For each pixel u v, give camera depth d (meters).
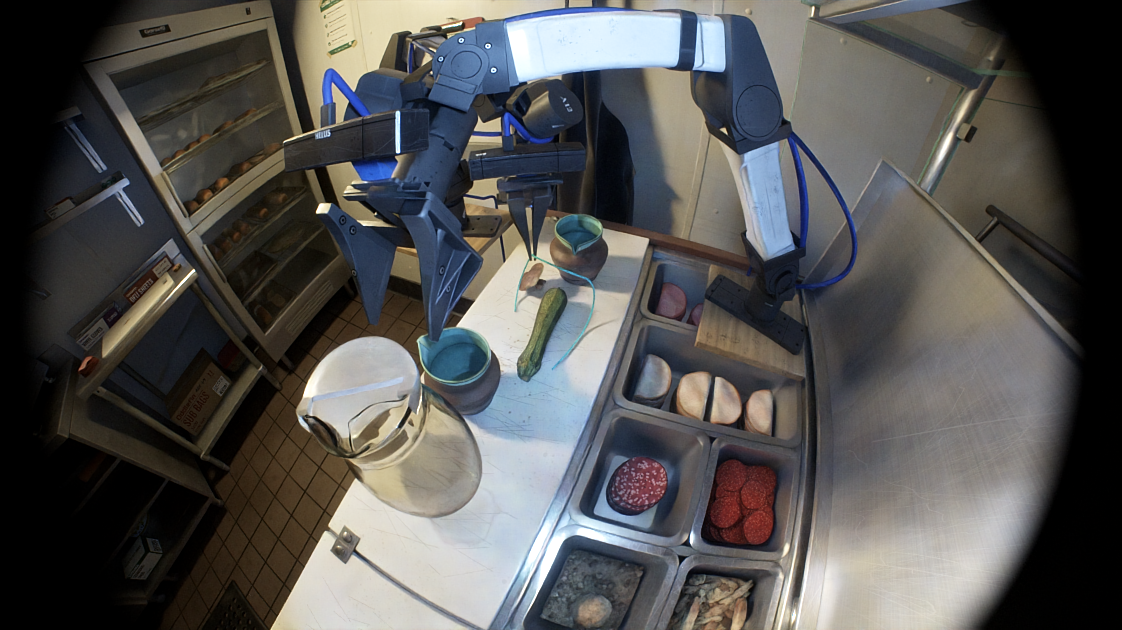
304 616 0.197
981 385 0.128
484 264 1.464
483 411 0.430
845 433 0.328
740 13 0.464
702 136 0.754
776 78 0.543
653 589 0.292
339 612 0.215
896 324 0.286
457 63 0.197
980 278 0.149
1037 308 0.078
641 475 0.418
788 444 0.384
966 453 0.122
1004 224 0.117
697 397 0.506
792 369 0.425
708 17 0.175
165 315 0.924
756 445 0.393
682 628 0.243
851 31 0.219
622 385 0.483
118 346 0.503
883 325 0.316
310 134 0.155
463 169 0.591
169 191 0.600
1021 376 0.091
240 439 1.176
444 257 0.255
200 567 0.630
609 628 0.283
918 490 0.158
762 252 0.375
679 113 0.738
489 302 0.567
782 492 0.354
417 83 0.207
